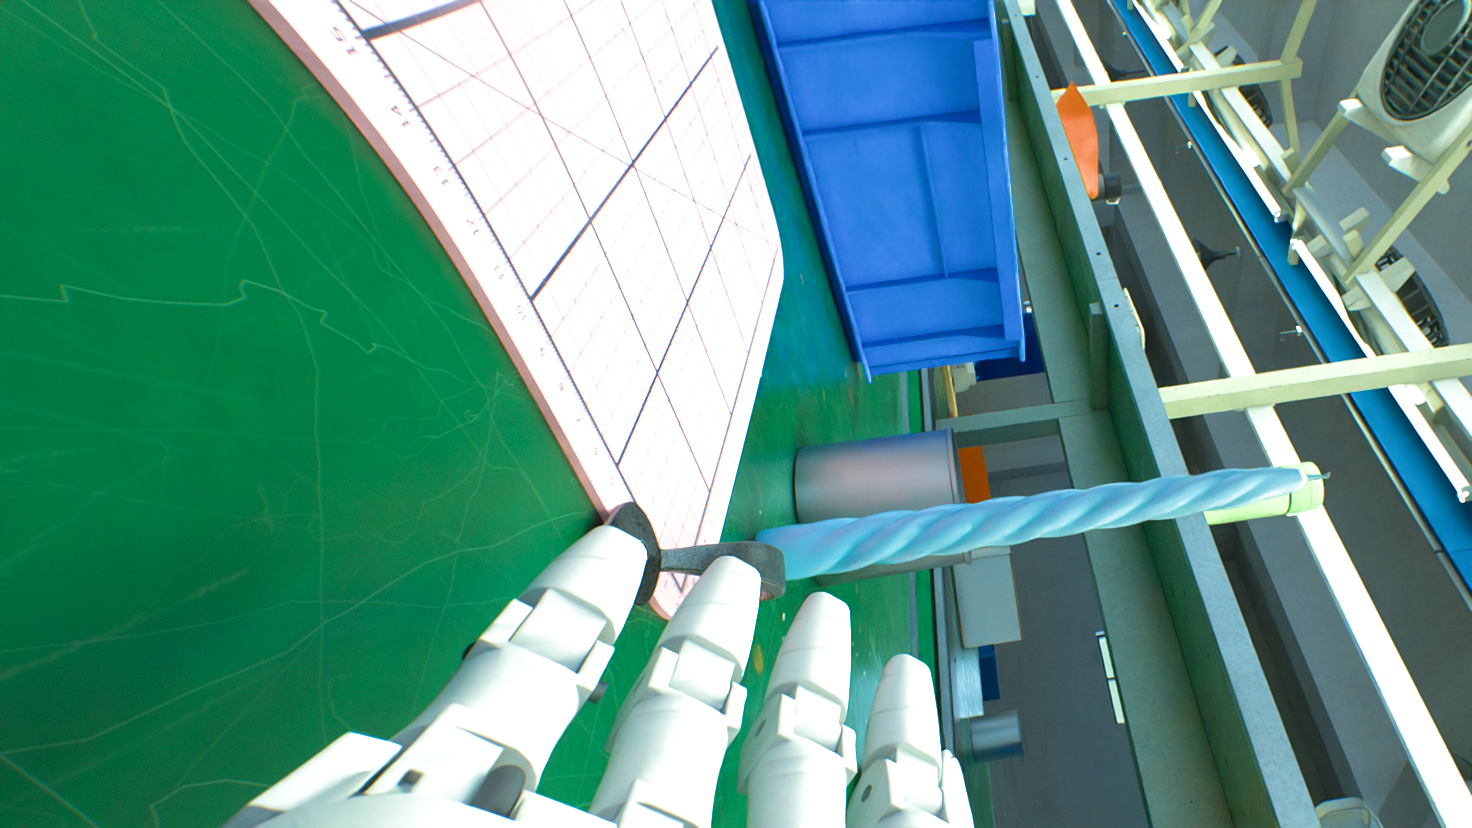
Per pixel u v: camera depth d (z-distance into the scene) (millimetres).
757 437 384
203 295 131
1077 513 350
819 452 452
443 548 162
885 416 865
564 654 110
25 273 118
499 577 177
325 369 143
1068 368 1506
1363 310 1902
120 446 119
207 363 129
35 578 112
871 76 532
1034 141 2051
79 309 120
